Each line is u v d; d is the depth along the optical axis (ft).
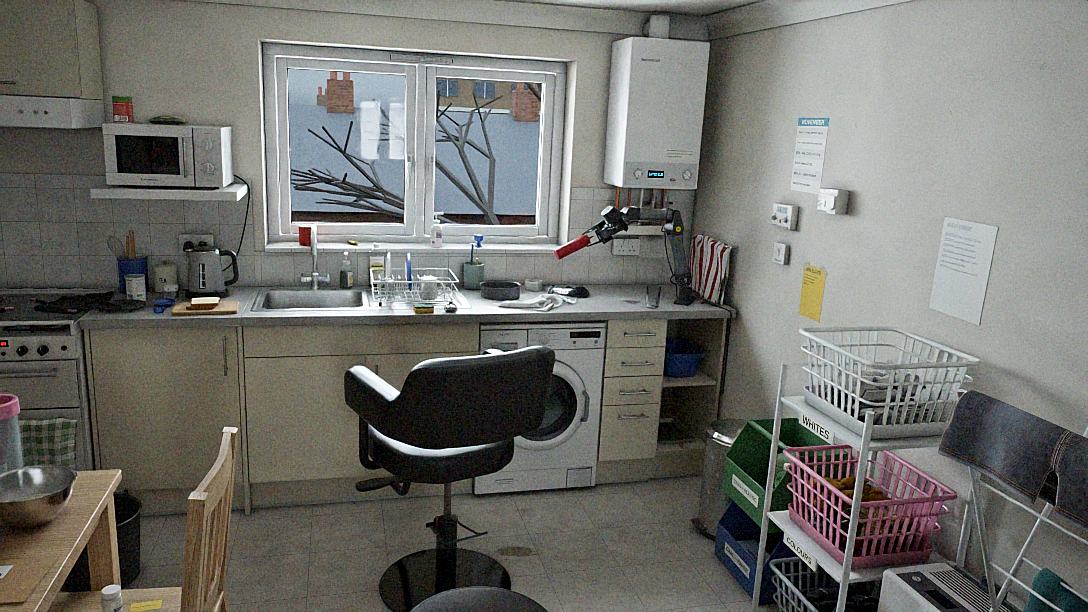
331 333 10.896
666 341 13.643
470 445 8.269
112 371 10.322
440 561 9.578
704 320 13.134
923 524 7.688
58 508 6.060
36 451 9.854
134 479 10.715
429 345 11.274
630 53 11.924
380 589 9.562
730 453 10.413
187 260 11.940
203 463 10.890
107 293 11.230
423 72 12.685
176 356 10.472
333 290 12.214
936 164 8.147
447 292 12.522
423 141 12.937
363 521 11.196
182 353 10.481
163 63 11.269
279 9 11.466
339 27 11.715
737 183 12.221
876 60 9.037
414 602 9.338
